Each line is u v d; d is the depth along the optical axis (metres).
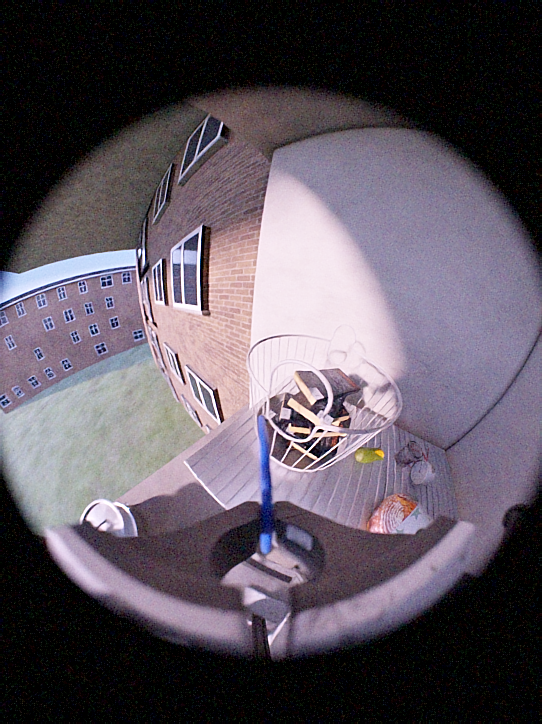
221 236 1.063
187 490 0.717
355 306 0.549
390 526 0.142
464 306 0.216
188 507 0.609
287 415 0.372
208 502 0.686
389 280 0.400
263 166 0.424
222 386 2.394
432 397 0.437
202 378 2.771
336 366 0.741
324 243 0.478
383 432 0.498
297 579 0.233
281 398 0.603
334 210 0.355
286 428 0.428
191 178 0.710
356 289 0.509
